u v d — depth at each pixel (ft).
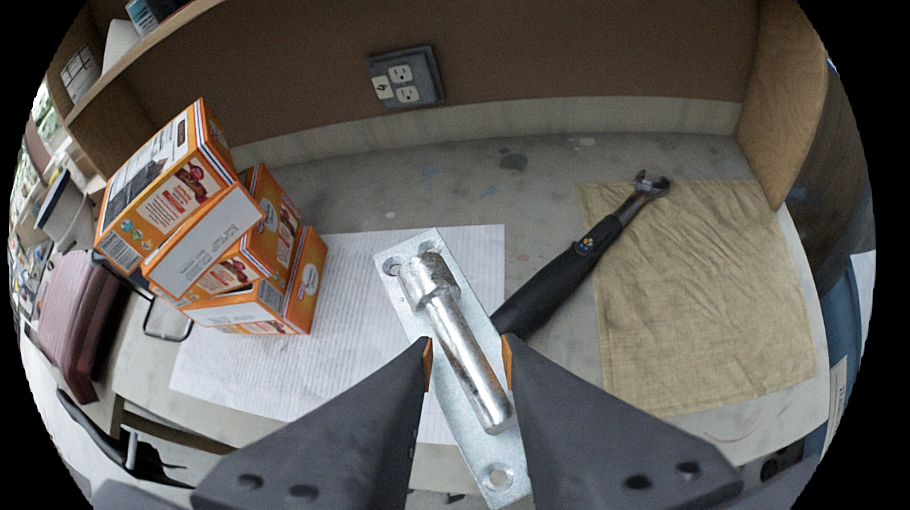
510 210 1.803
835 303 1.323
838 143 1.502
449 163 2.081
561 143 1.994
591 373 1.292
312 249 1.755
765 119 1.350
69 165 2.222
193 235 1.098
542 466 0.201
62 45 0.849
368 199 2.058
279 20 1.527
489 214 1.817
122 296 2.418
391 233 1.879
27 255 4.873
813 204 2.171
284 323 1.547
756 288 1.260
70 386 1.527
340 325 1.642
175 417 1.515
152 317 1.956
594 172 1.828
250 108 2.020
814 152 1.728
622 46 1.500
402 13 1.510
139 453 2.266
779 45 0.982
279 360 1.600
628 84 1.676
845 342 1.100
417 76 1.736
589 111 1.876
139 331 1.917
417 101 1.867
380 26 1.574
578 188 1.785
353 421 0.221
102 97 1.537
